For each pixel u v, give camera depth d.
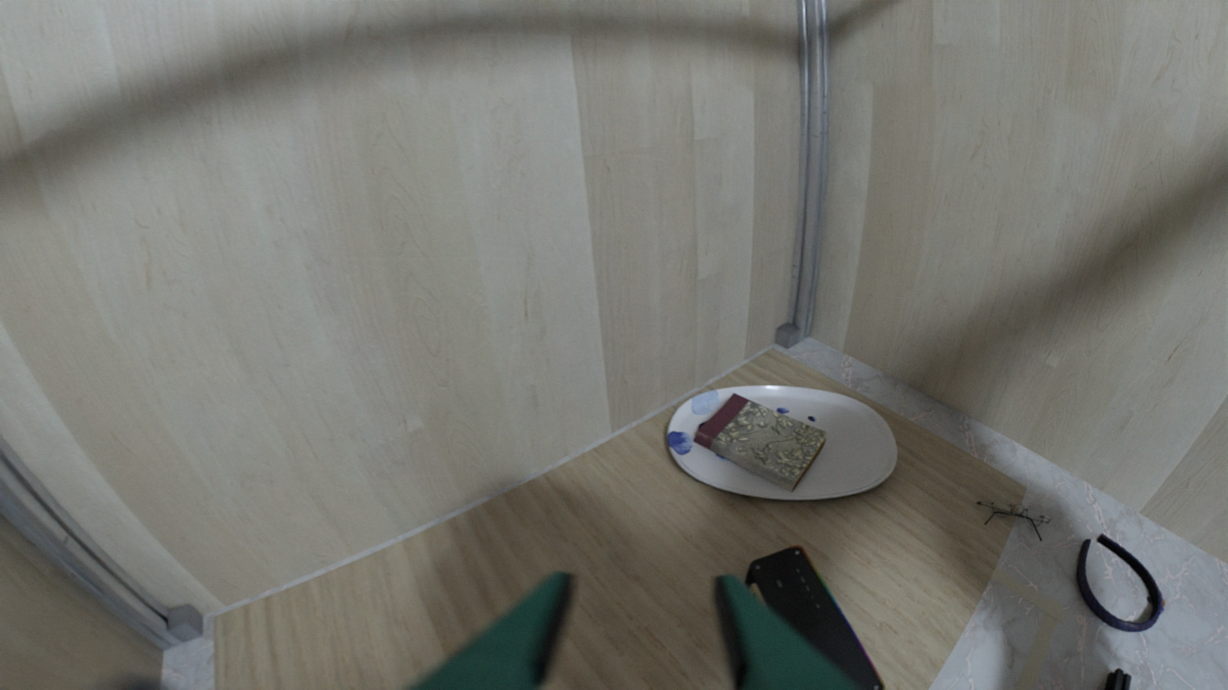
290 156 0.315
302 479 0.431
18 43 0.118
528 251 0.499
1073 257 0.390
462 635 0.413
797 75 0.633
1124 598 0.259
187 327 0.305
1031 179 0.411
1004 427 0.552
